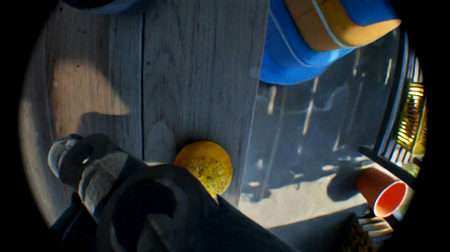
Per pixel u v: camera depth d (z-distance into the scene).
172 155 0.230
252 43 0.193
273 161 1.126
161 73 0.202
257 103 1.022
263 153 1.109
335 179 1.171
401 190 0.971
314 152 1.111
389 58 0.947
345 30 0.349
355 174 1.164
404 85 0.841
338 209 1.248
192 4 0.182
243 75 0.203
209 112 0.215
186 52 0.196
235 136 0.223
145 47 0.194
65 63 0.196
